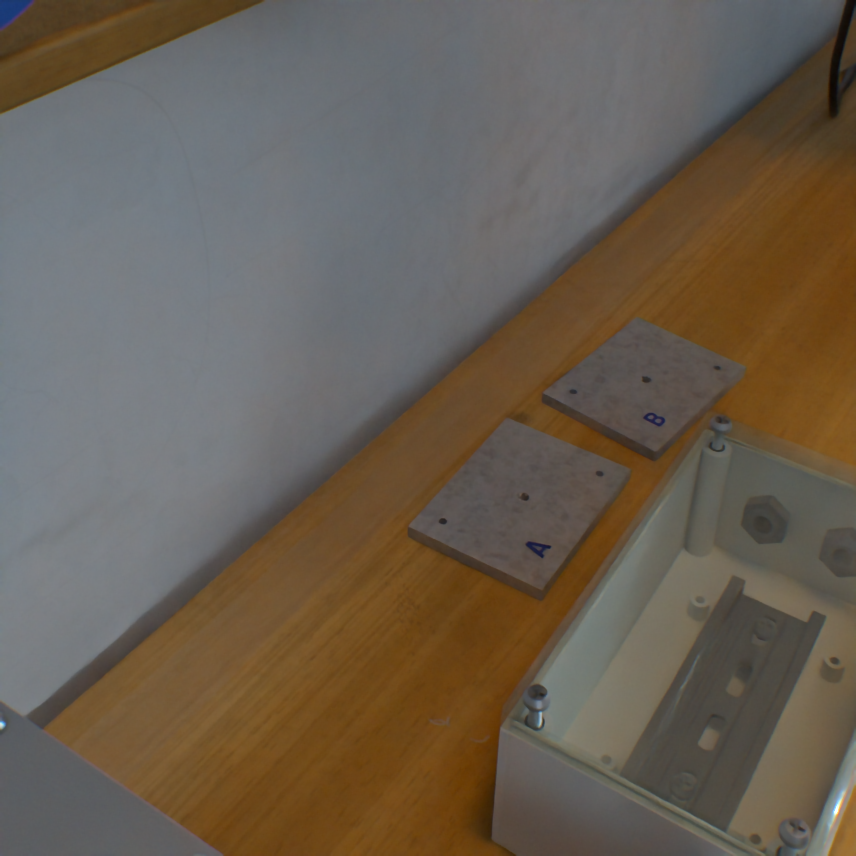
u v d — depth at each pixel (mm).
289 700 409
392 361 541
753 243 655
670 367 555
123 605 438
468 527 469
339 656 424
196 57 376
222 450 456
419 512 483
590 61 606
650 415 527
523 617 440
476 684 416
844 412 540
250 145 411
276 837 368
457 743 397
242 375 451
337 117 447
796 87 821
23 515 380
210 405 441
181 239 398
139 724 400
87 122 348
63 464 387
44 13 305
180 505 446
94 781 314
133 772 385
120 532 422
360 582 452
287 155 430
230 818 373
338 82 440
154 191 380
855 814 379
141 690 411
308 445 506
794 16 852
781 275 630
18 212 338
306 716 404
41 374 366
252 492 483
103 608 429
